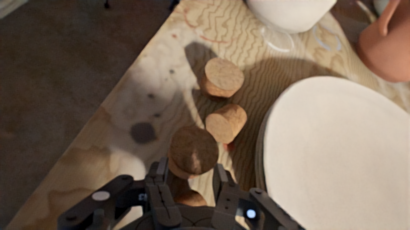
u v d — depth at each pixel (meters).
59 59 1.264
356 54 0.441
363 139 0.303
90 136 0.219
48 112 1.116
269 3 0.357
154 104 0.256
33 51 1.239
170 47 0.303
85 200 0.134
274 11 0.361
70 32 1.366
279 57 0.364
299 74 0.359
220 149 0.256
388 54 0.393
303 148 0.259
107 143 0.221
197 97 0.279
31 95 1.129
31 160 1.001
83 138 0.216
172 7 1.712
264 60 0.349
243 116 0.251
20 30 1.272
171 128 0.249
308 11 0.353
